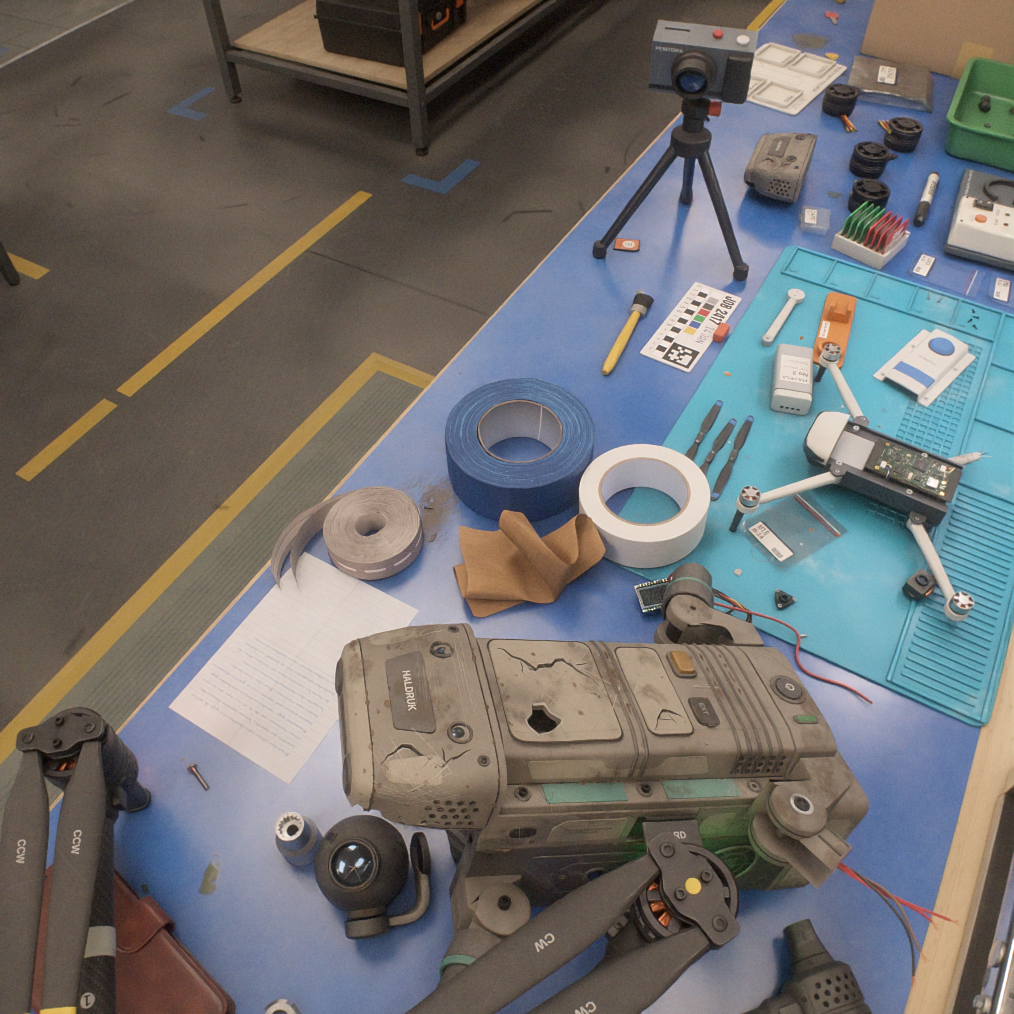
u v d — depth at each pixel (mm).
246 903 583
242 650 707
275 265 2306
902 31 1337
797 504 792
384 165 2621
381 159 2644
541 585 738
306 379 2021
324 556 766
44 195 2565
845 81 1332
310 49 2711
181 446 1892
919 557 752
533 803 426
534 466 762
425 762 409
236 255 2339
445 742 418
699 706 480
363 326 2138
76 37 3315
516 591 721
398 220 2430
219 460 1864
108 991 474
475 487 764
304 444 1885
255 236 2395
